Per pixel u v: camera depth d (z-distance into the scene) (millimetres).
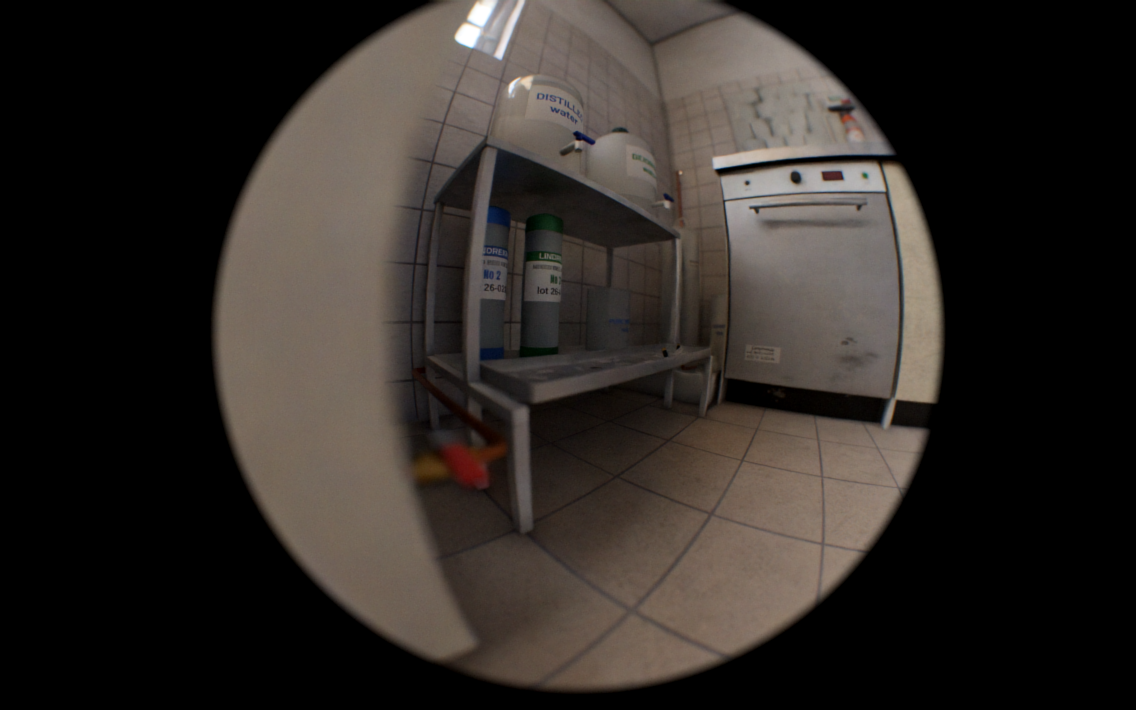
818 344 578
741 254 749
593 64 943
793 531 220
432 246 534
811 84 691
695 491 373
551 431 637
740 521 276
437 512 292
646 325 1346
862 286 464
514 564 224
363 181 57
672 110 1433
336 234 55
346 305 60
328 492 52
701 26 1047
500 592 179
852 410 526
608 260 984
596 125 995
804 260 597
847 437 434
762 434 562
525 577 206
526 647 115
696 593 170
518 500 275
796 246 611
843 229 487
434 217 528
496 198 543
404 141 63
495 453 203
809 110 765
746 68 957
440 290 636
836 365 533
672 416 748
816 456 396
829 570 130
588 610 164
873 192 386
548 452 526
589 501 364
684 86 1326
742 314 760
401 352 572
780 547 201
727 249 807
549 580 205
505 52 612
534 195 536
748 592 151
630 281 1222
